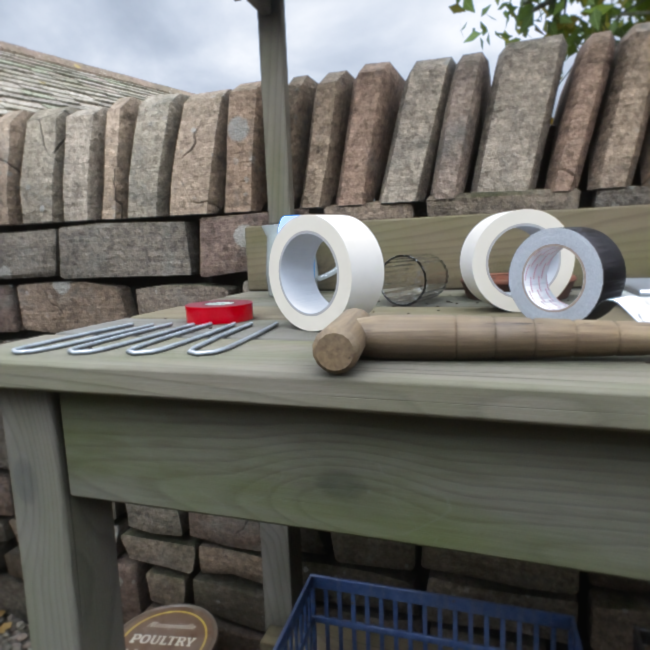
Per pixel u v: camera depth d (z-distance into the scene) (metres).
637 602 0.910
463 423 0.341
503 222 0.561
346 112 0.956
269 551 0.975
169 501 0.427
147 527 1.198
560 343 0.337
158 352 0.425
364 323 0.362
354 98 0.908
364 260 0.473
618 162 0.796
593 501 0.324
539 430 0.327
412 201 0.930
